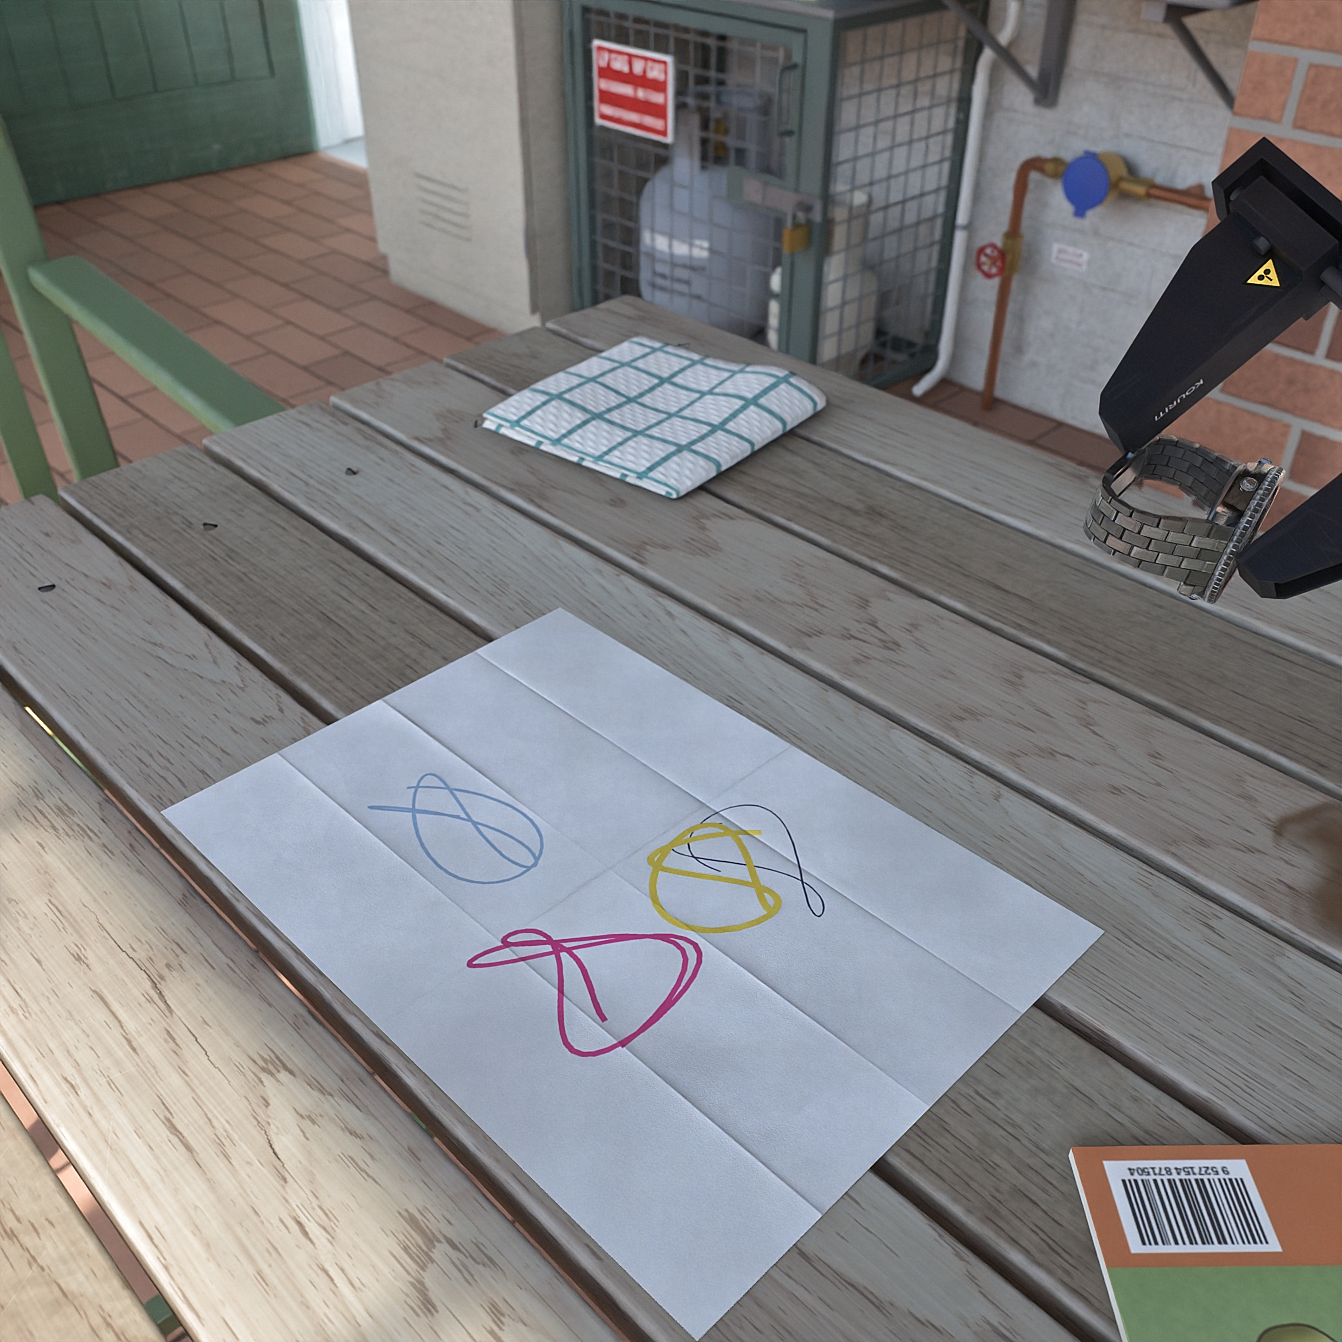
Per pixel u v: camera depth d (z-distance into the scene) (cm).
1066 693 59.1
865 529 70.8
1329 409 169.2
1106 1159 39.7
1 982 45.7
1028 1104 41.8
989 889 49.3
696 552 68.9
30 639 62.4
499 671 60.4
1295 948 48.0
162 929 47.7
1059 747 56.1
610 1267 37.5
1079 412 247.7
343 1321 36.2
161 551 68.9
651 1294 36.8
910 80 244.5
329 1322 36.2
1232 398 177.9
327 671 60.4
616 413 79.8
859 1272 37.3
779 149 273.2
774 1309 36.5
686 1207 38.9
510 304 276.0
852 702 58.6
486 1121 41.3
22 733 56.7
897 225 259.9
